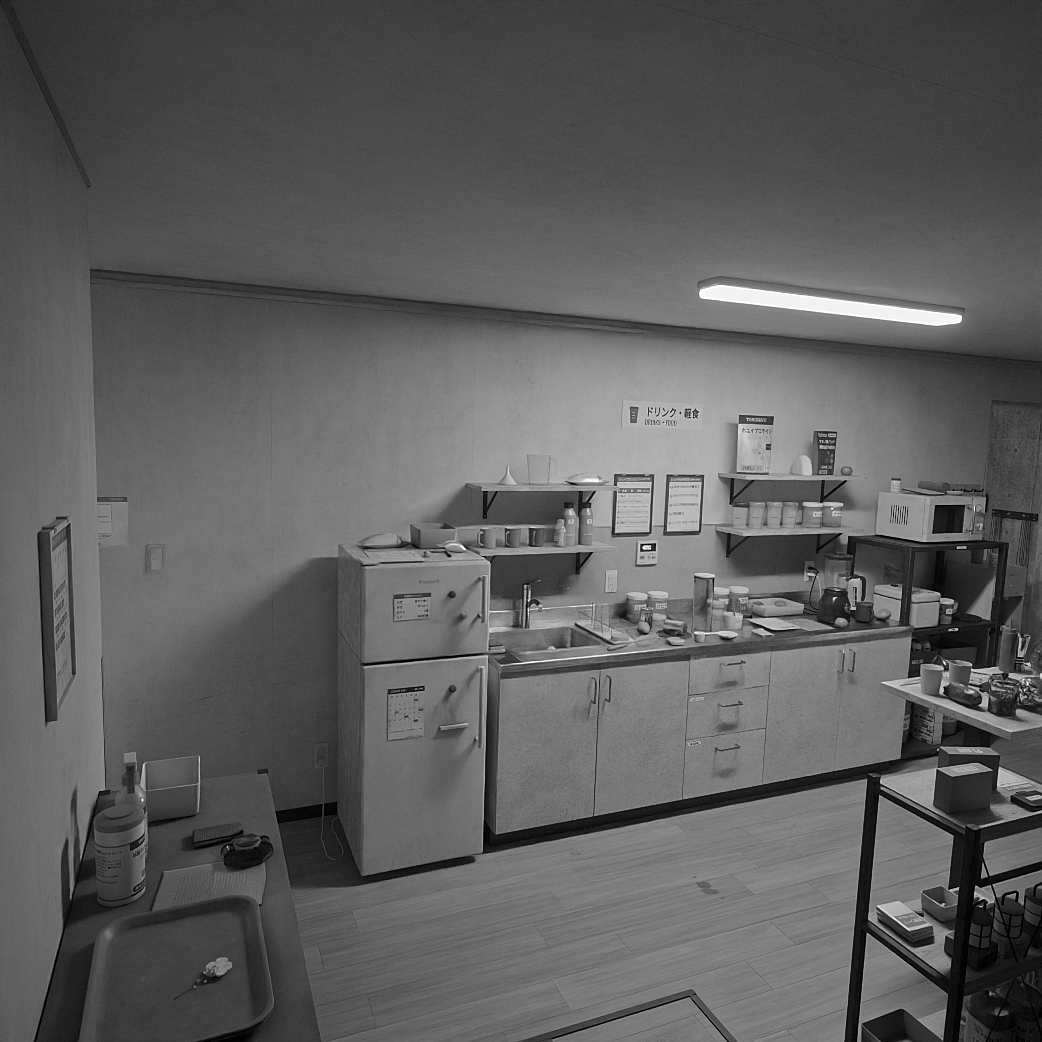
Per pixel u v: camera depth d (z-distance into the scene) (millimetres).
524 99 1338
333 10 1070
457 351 3608
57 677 1339
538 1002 2483
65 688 1414
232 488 3295
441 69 1236
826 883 3202
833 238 2194
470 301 3479
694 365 4126
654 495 4126
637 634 3792
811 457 4516
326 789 3614
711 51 1151
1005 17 1034
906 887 3191
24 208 1191
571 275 2830
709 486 4258
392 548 3359
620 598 4119
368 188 1869
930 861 3396
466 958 2679
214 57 1220
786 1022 2432
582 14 1060
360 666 3005
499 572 3826
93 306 3016
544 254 2507
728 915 2967
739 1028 2401
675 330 4055
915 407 4793
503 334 3687
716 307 3429
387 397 3506
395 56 1198
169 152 1661
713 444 4235
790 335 4277
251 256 2680
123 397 3094
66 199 1593
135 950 1341
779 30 1085
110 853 1457
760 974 2646
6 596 1037
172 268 2938
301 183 1847
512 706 3284
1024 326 3690
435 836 3175
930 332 3989
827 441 4387
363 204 2006
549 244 2371
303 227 2261
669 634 3772
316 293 3333
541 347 3771
